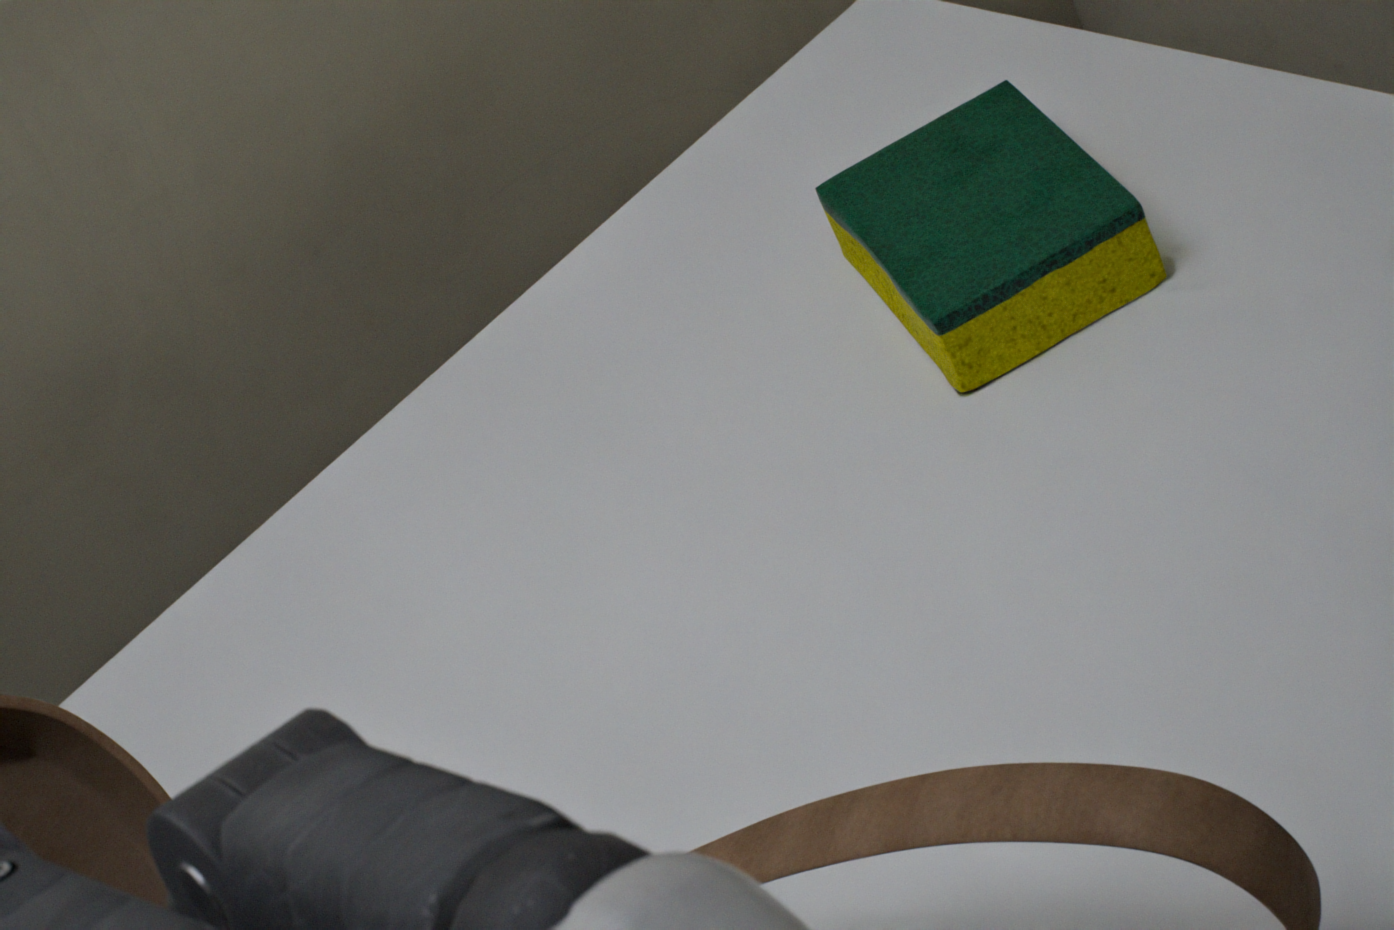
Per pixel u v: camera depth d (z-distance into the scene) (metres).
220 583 0.768
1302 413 0.648
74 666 0.876
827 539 0.682
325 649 0.728
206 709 0.729
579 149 0.940
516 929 0.238
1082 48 0.796
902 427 0.702
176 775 0.713
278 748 0.287
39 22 0.814
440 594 0.726
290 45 0.865
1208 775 0.579
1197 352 0.679
